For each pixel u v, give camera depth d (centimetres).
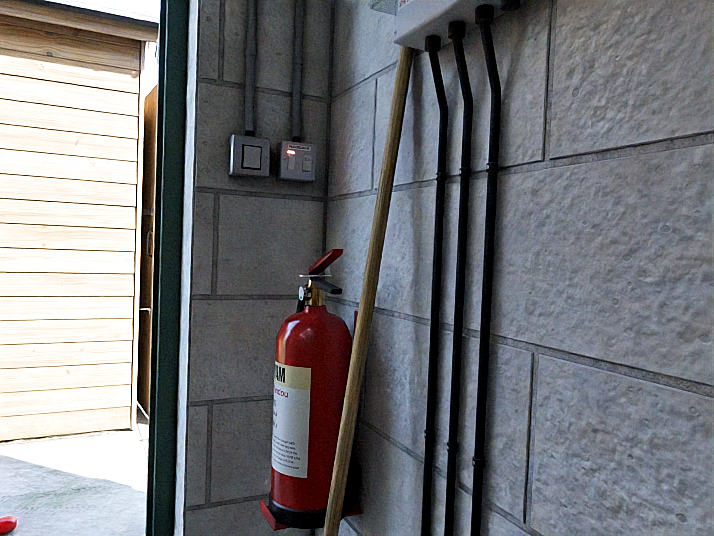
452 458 80.4
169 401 126.4
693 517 49.9
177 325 126.4
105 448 269.5
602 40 59.8
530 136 69.3
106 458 257.2
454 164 83.4
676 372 51.6
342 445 91.1
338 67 123.0
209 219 116.1
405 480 94.2
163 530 127.3
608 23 59.2
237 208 118.6
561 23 65.1
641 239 55.2
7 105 264.8
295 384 99.7
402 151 97.3
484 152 77.2
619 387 57.1
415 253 92.8
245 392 121.3
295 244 124.7
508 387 71.9
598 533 59.0
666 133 53.0
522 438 69.5
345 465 91.1
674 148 52.6
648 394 54.1
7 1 253.3
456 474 81.5
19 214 269.0
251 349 121.5
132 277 293.1
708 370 49.0
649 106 54.7
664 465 52.5
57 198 275.7
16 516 200.7
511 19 72.8
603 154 59.8
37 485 226.4
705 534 48.9
